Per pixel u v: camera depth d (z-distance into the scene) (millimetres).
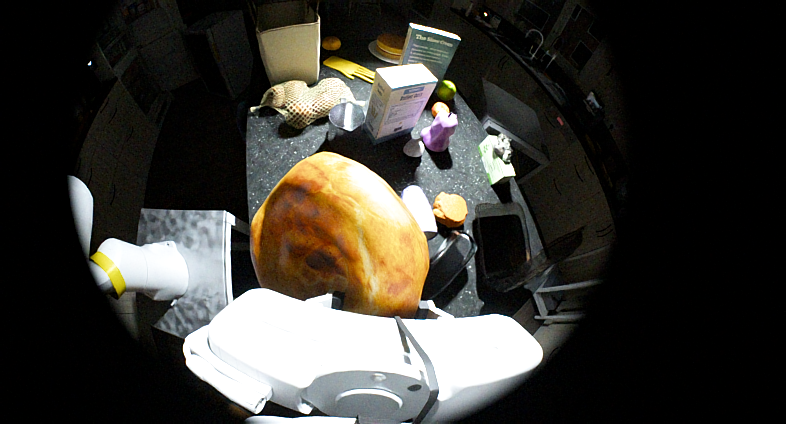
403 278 124
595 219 675
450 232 438
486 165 546
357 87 684
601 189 643
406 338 79
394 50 750
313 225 186
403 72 413
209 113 1711
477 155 577
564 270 906
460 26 1835
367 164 521
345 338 79
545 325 729
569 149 968
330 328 87
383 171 515
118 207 737
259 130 548
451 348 64
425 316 123
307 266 196
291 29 456
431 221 367
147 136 1250
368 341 77
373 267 133
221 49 1351
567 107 1018
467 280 371
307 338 76
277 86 563
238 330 65
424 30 487
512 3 1404
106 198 623
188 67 1573
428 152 562
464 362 51
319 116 584
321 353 66
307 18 633
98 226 477
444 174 527
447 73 2431
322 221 171
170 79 1508
